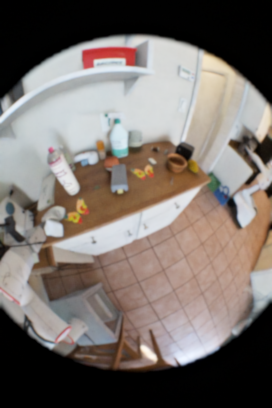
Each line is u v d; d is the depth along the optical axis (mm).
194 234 1225
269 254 524
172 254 1108
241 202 1104
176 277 958
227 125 720
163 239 1205
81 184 460
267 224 1163
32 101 92
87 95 261
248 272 750
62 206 398
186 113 504
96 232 444
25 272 99
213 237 1186
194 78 227
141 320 667
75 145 463
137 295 860
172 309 731
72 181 379
